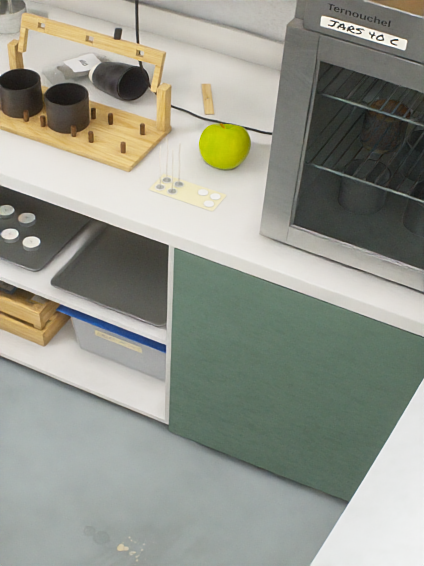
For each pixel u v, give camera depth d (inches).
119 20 91.20
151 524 95.98
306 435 87.92
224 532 95.71
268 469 95.82
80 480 98.89
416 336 71.06
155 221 75.00
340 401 81.53
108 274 92.97
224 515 96.96
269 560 93.85
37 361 102.78
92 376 101.85
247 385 85.78
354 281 71.89
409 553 8.22
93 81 83.75
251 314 77.69
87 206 76.20
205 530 95.78
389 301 70.79
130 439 102.34
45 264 92.70
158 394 100.74
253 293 75.55
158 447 101.85
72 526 95.42
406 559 8.18
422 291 71.52
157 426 103.52
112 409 104.67
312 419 85.47
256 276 73.79
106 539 94.67
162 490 98.56
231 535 95.52
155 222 74.93
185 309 81.07
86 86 85.30
